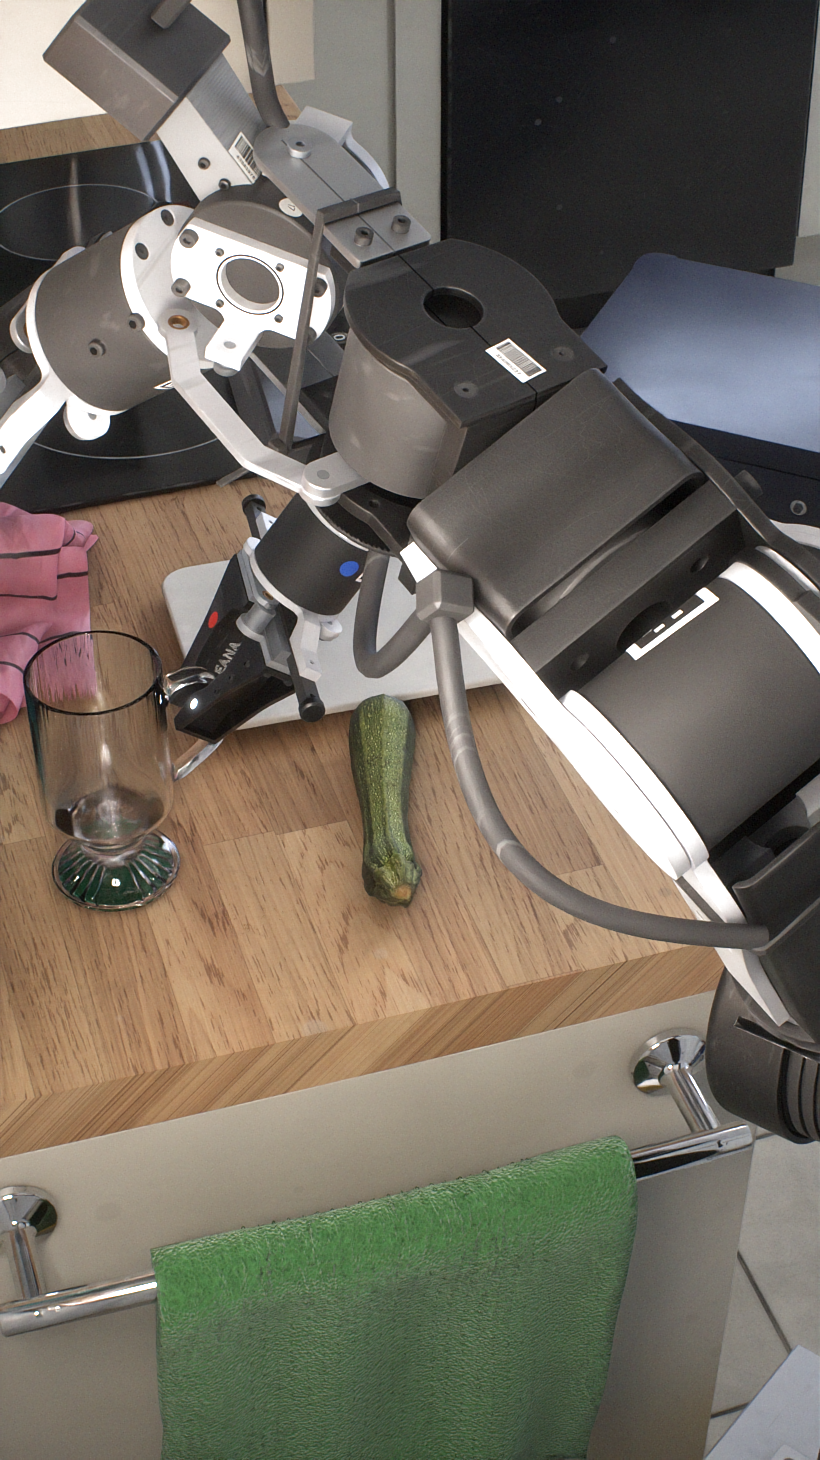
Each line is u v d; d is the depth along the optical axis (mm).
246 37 653
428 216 3302
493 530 612
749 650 585
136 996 1155
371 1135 1197
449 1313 1179
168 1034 1134
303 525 1112
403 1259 1127
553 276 3420
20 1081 1107
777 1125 769
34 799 1280
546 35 3164
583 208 3362
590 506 606
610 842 1249
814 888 631
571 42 3183
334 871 1231
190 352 692
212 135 663
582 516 605
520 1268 1159
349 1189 1219
